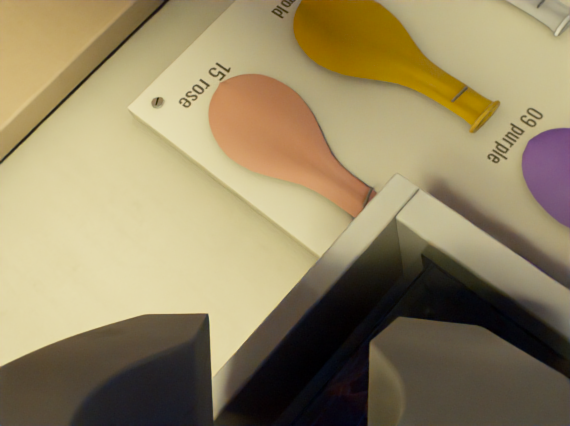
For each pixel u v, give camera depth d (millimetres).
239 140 397
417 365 108
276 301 373
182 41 444
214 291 380
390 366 108
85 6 438
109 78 443
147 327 132
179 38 445
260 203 385
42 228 411
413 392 97
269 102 402
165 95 421
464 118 381
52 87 425
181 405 121
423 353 115
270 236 387
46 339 385
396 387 103
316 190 379
